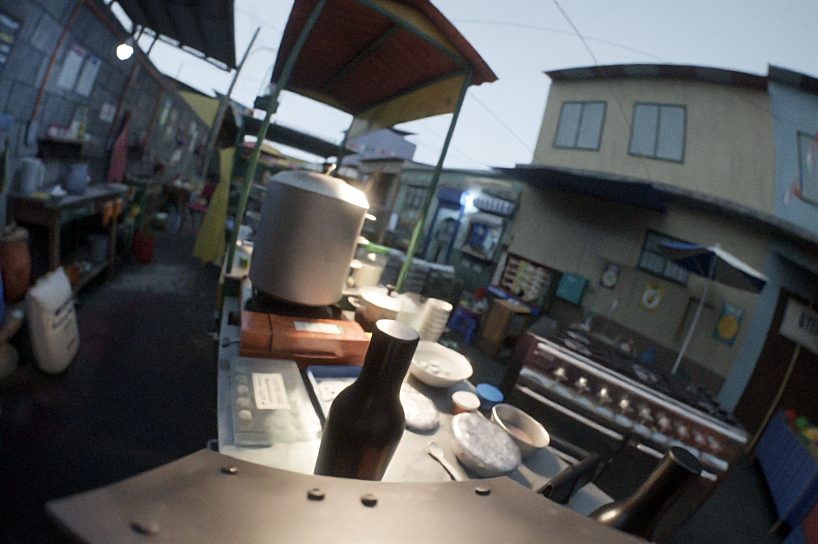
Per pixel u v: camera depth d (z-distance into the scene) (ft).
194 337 5.111
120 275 5.615
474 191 22.471
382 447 0.644
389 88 4.498
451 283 12.749
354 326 2.072
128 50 2.145
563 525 0.166
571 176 10.647
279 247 1.771
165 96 7.936
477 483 0.312
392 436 0.658
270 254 1.788
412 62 3.412
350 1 2.218
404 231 30.430
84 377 2.397
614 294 12.531
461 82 3.056
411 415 1.606
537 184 14.568
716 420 1.685
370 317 2.622
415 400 1.780
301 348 1.674
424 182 28.567
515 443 1.478
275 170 5.826
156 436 2.525
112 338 3.566
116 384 2.794
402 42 3.063
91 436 1.738
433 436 1.517
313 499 0.227
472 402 1.787
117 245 5.703
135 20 3.920
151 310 5.113
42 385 1.578
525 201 18.389
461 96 2.980
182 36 5.146
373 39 3.194
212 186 12.185
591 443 2.702
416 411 1.662
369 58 3.745
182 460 0.216
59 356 1.996
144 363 3.605
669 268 10.043
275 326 1.642
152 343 4.188
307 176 1.763
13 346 1.355
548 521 0.181
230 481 0.214
